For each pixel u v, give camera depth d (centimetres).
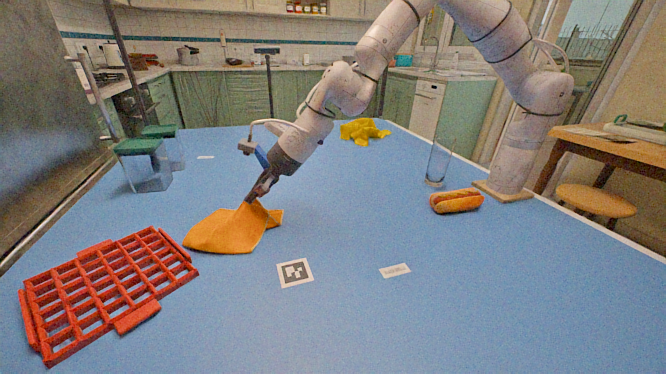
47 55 83.0
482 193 78.5
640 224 172.4
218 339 38.2
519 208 71.4
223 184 80.4
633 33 160.6
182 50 295.6
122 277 47.5
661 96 156.4
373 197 75.2
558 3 137.7
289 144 51.2
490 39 54.7
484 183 81.5
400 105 316.7
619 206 126.8
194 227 58.4
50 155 78.3
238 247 54.1
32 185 70.3
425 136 278.2
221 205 69.9
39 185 72.6
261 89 314.2
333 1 313.5
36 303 41.5
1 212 60.7
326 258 53.2
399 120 323.1
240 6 288.4
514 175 72.3
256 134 125.9
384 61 47.2
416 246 56.9
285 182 82.3
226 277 48.4
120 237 57.7
